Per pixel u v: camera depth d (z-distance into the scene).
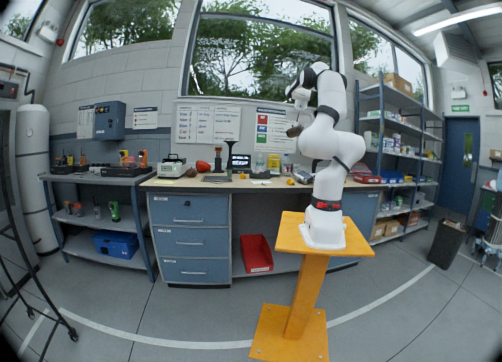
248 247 1.517
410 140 2.026
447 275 0.906
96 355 0.310
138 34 3.476
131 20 2.863
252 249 1.498
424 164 2.218
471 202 1.495
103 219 1.016
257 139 1.524
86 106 1.119
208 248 1.027
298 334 0.714
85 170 1.028
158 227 0.937
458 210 1.827
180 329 0.732
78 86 1.050
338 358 0.552
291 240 0.565
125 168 0.982
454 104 1.738
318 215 0.567
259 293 1.144
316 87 0.630
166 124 1.374
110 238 1.041
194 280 1.050
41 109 0.708
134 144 1.336
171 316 0.814
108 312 0.649
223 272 1.081
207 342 0.680
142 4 2.501
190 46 1.355
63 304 0.479
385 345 0.538
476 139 1.436
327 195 0.573
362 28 3.674
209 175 1.243
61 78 0.944
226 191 0.940
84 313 0.532
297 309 0.681
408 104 1.573
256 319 0.897
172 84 1.316
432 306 0.666
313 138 0.550
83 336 0.371
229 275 1.095
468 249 1.124
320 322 0.838
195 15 1.279
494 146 1.016
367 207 1.246
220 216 1.005
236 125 1.461
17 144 0.510
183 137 1.386
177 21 1.179
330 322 0.835
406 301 0.835
